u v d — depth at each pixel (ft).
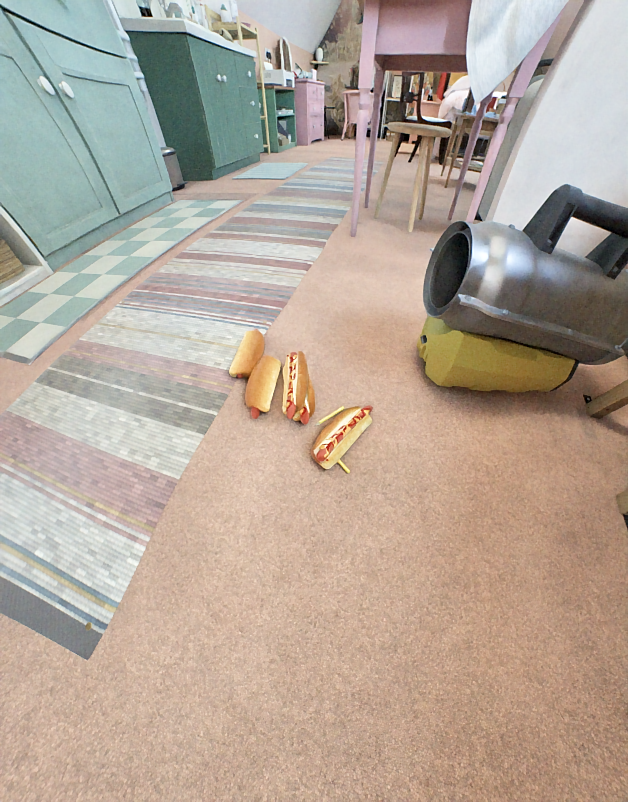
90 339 2.607
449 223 4.754
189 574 1.418
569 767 0.961
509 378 1.958
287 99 9.730
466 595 1.360
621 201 2.567
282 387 2.233
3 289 3.111
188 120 5.697
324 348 2.516
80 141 3.460
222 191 6.002
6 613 1.221
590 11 1.921
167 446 1.883
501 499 1.685
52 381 2.254
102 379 2.266
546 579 1.379
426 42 2.236
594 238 2.907
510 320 1.470
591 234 2.887
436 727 1.017
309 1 9.397
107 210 4.192
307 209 4.921
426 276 1.985
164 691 1.081
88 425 1.972
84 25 3.322
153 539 1.520
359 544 1.539
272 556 1.494
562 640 1.193
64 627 1.194
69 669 1.107
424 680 1.130
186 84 5.139
